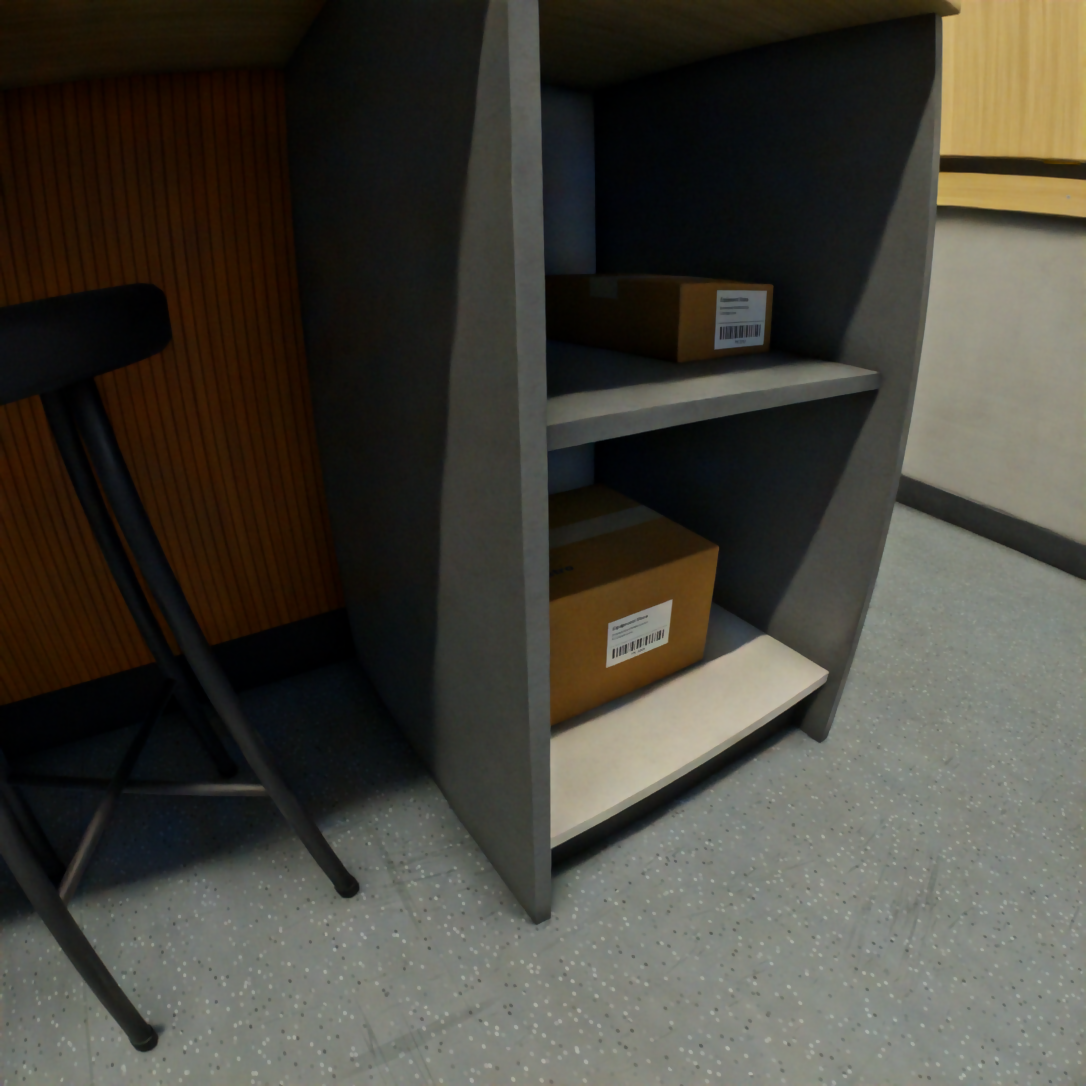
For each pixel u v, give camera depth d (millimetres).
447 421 409
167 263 630
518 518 356
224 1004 451
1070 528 1122
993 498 1285
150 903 543
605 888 594
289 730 821
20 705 699
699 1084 392
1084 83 758
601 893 588
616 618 656
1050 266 1011
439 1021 457
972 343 1232
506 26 237
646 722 674
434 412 425
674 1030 442
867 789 684
